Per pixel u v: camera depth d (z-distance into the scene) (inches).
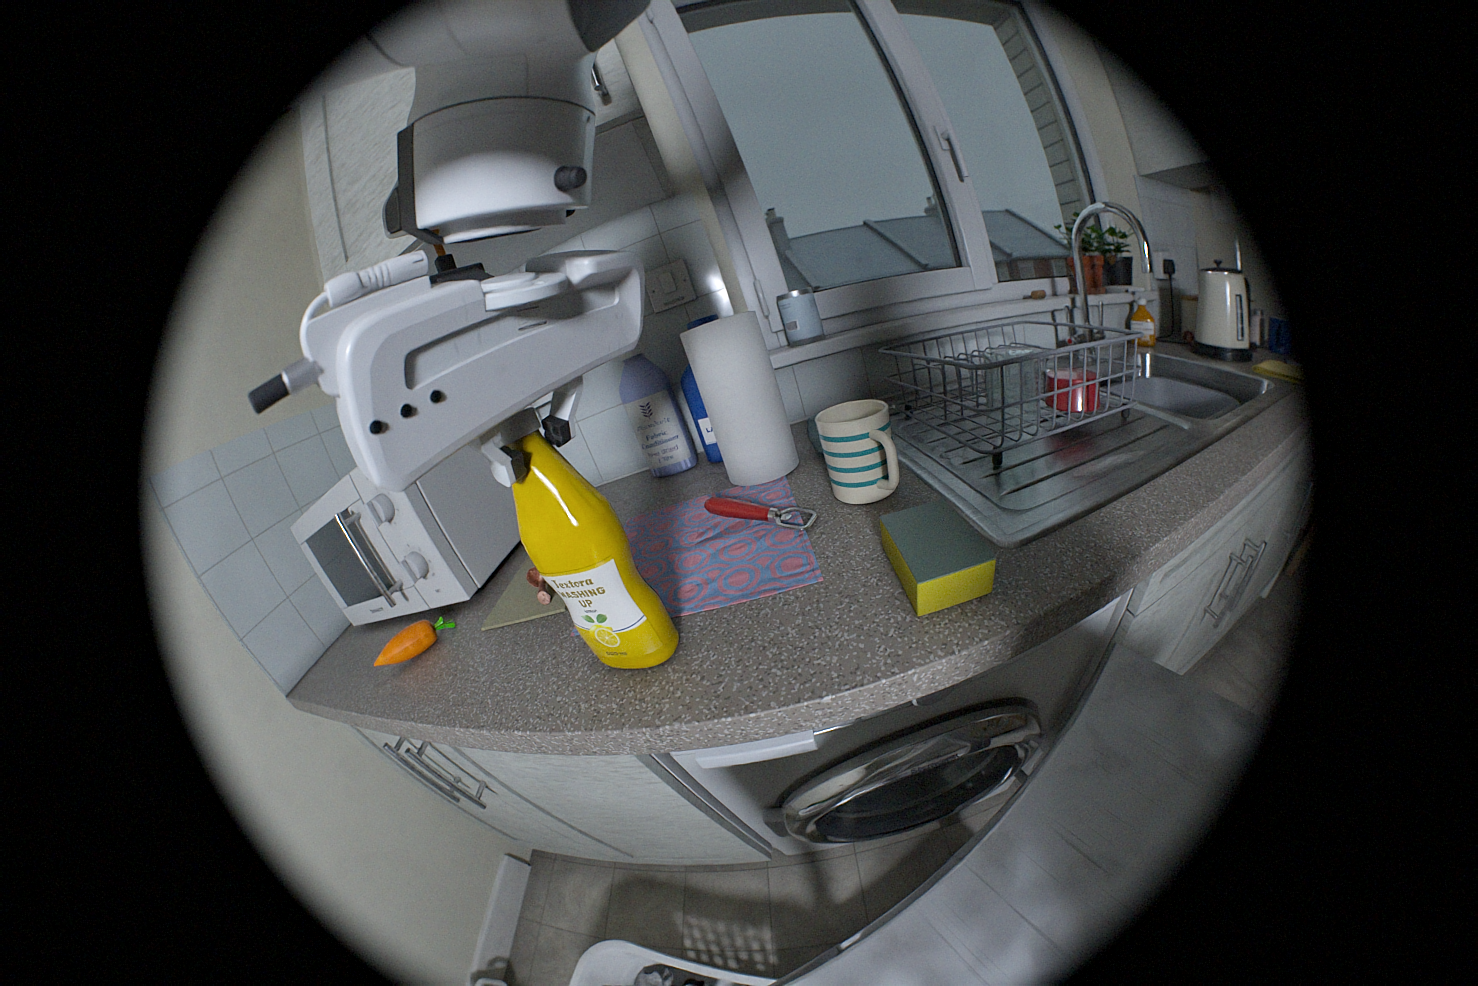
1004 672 12.44
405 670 13.53
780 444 19.83
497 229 4.16
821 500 16.73
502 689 11.13
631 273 7.84
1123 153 14.29
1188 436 8.90
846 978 2.81
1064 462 12.34
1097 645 12.64
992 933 2.55
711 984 14.26
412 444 4.58
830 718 8.36
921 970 2.49
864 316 29.06
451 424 5.23
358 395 3.40
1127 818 2.83
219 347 10.38
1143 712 4.35
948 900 3.56
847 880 21.61
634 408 25.07
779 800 17.67
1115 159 15.69
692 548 16.50
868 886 20.37
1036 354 11.40
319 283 20.64
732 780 15.39
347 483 14.31
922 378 27.67
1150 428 11.21
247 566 12.85
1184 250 17.21
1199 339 14.64
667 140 19.66
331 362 3.07
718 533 17.00
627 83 9.65
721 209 25.13
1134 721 4.36
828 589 11.41
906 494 14.72
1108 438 12.26
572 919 21.02
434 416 4.83
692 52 17.04
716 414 19.43
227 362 11.43
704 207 22.36
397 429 4.22
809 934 17.58
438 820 21.07
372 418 3.73
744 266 27.38
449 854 19.60
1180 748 3.04
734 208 24.45
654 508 22.38
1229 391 11.43
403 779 20.22
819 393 28.42
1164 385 17.38
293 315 18.07
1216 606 11.86
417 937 10.28
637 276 8.05
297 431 19.43
